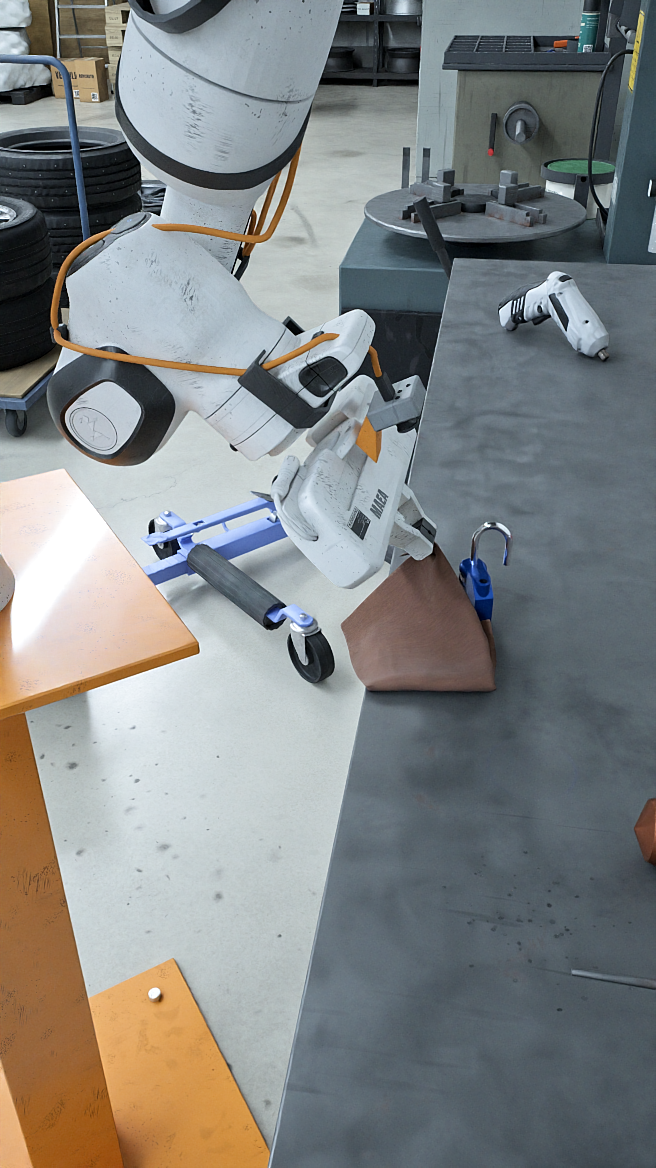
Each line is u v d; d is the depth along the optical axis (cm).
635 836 60.8
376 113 846.7
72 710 206.9
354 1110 47.0
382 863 59.1
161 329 65.2
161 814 182.6
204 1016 149.1
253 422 68.0
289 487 67.3
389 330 262.3
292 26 51.8
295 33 52.1
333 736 199.9
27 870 94.6
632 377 122.0
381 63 1006.0
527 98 388.7
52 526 90.6
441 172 273.5
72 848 176.1
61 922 100.3
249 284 451.6
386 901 56.8
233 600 225.8
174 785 188.7
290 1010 149.8
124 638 76.3
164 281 64.3
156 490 287.5
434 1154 45.3
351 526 66.8
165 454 307.0
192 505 280.0
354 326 66.7
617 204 247.0
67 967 103.9
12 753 87.0
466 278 156.4
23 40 873.1
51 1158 118.5
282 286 448.9
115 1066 141.5
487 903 56.7
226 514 242.9
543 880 58.0
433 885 57.7
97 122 810.9
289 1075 48.4
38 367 321.2
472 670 72.2
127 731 201.4
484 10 455.7
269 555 257.5
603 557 87.5
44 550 87.1
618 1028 50.4
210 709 207.0
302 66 53.9
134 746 197.8
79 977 105.6
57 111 855.8
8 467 299.9
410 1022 50.6
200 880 170.0
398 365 267.2
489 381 121.3
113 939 160.4
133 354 67.4
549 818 62.0
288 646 215.3
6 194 387.6
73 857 174.4
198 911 164.7
